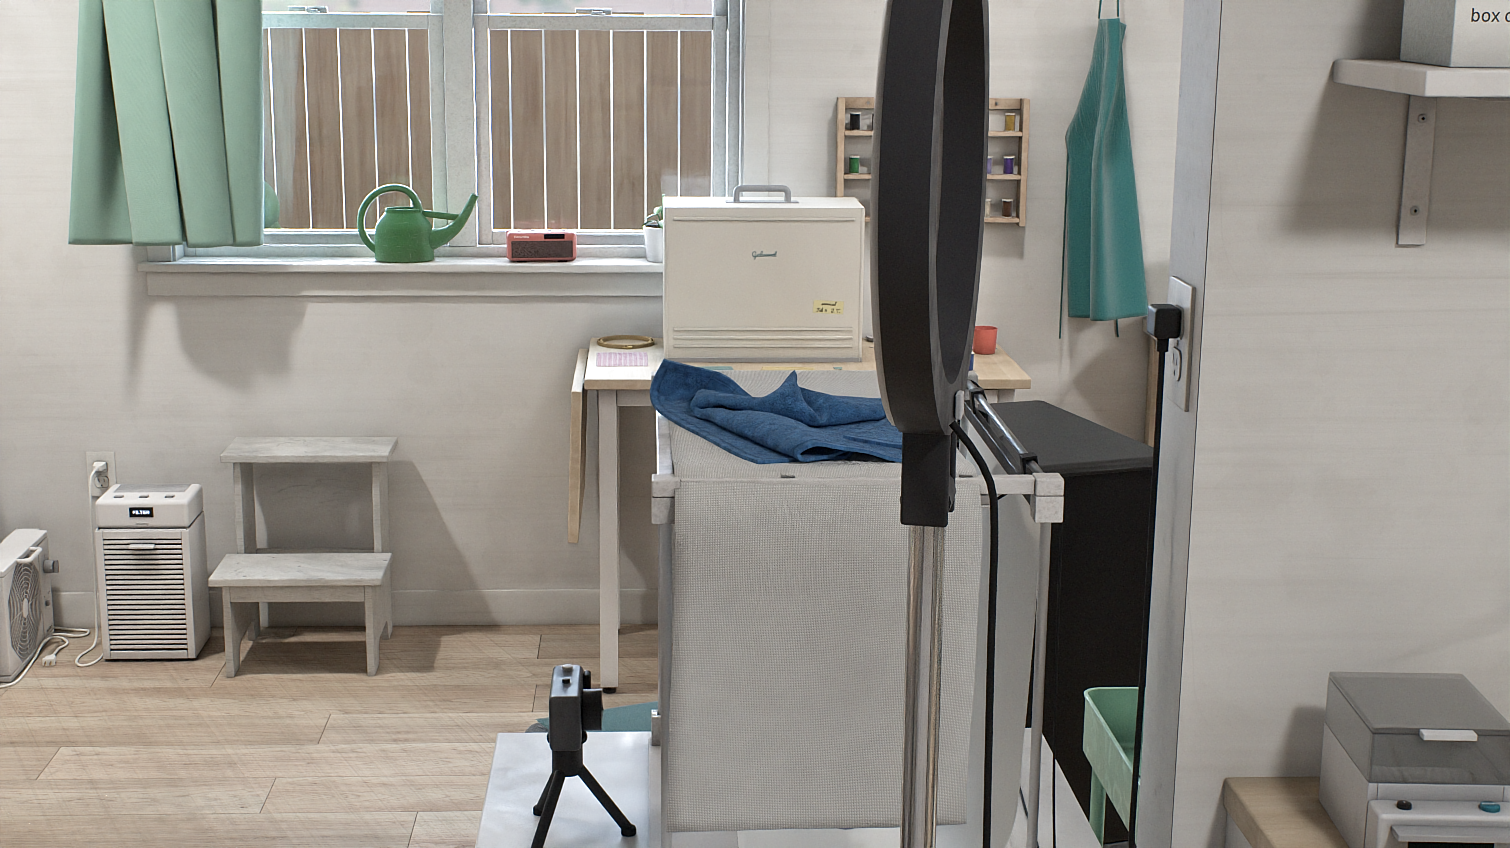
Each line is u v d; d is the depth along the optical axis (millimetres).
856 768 1799
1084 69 4862
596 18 4877
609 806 2068
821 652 1780
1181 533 1833
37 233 4830
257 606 4984
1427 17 1613
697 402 1970
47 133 4779
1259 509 1805
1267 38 1711
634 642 4971
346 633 5020
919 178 845
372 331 4921
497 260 4920
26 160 4790
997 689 1989
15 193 4806
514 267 4864
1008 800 1907
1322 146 1734
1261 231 1748
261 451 4788
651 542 5075
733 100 4923
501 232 4981
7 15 4714
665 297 4580
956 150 1072
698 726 1778
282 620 5065
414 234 4846
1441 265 1763
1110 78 4705
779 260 4574
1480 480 1808
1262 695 1845
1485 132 1738
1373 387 1784
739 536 1741
